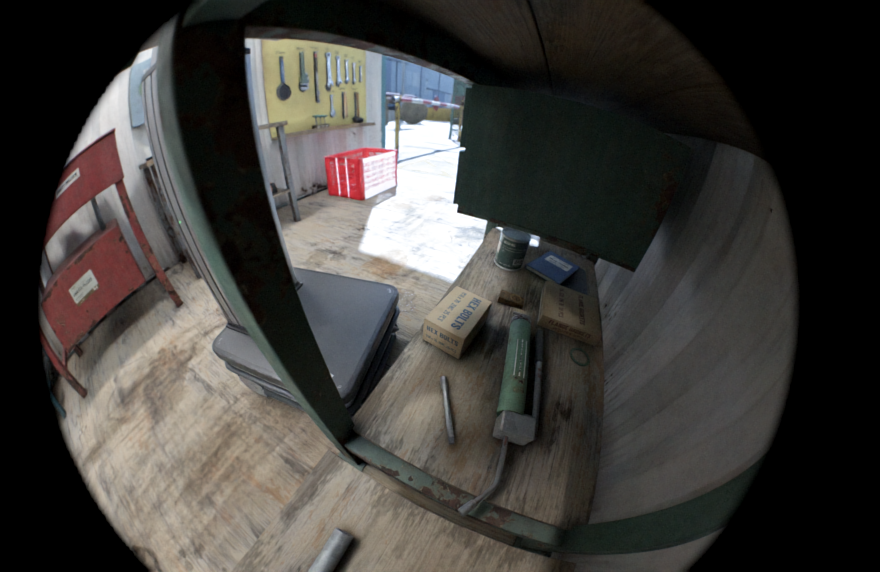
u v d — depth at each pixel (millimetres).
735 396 174
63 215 262
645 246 433
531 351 612
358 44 169
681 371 326
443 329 557
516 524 333
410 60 245
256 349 545
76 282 436
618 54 154
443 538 309
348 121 2069
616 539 190
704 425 217
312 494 348
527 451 423
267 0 71
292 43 1162
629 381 489
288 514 314
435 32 228
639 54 125
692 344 308
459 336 540
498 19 169
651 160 331
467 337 549
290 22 99
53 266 375
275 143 1569
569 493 353
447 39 256
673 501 187
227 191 124
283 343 219
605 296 866
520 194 524
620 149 356
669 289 462
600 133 359
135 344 756
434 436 448
